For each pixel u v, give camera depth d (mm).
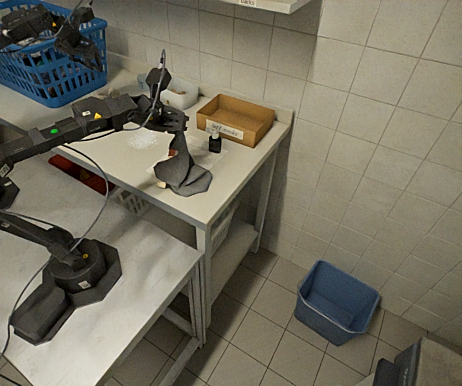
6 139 1706
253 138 1058
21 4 1412
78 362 697
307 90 1113
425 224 1187
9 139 1720
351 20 910
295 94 1148
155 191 929
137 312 782
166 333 1500
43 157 1948
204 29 1184
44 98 1198
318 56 1021
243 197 1675
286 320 1562
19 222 639
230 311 1587
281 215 1599
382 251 1384
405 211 1199
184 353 1311
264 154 1069
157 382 1352
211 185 953
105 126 628
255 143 1081
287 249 1748
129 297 809
